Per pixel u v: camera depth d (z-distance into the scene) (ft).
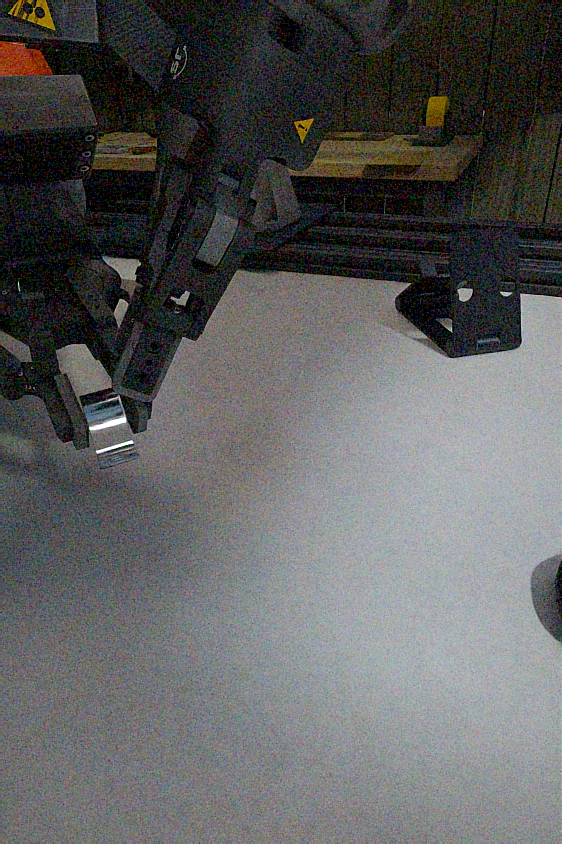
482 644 1.006
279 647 1.014
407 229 3.173
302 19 0.755
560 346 1.990
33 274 1.164
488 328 1.920
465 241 1.853
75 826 0.787
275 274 2.741
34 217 1.159
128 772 0.844
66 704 0.937
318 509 1.318
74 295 1.187
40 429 1.644
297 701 0.929
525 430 1.562
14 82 0.989
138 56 0.792
